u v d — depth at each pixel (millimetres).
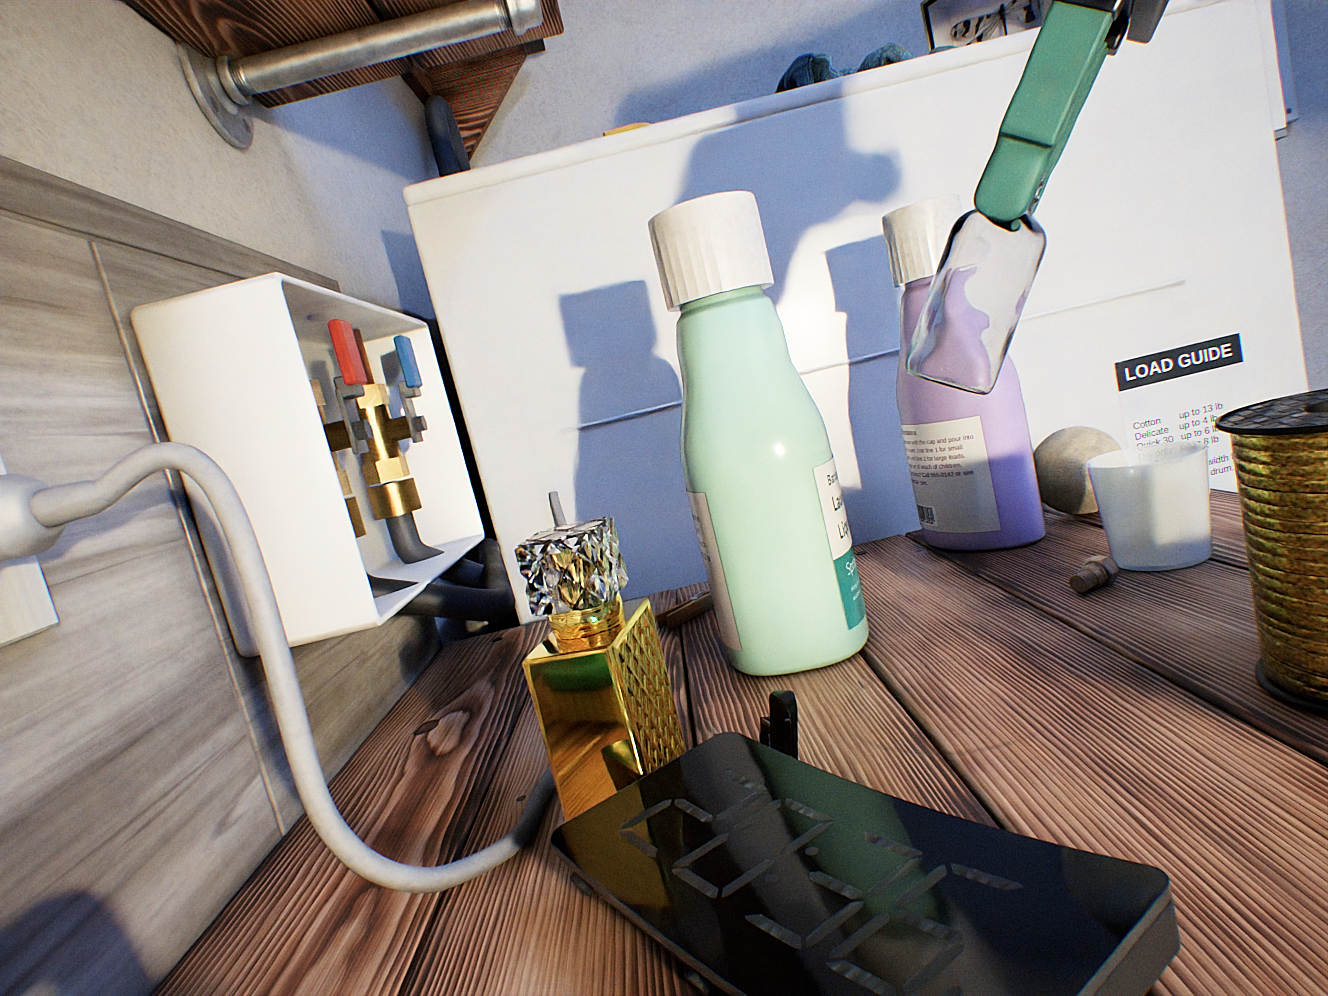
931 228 550
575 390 699
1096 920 168
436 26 522
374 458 540
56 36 383
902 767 313
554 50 1350
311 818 246
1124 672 345
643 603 323
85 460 320
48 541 242
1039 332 696
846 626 430
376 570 564
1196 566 445
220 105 525
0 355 290
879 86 669
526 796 366
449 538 628
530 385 698
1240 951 193
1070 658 370
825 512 423
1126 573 461
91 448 325
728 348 428
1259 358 700
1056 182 679
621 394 699
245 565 235
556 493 707
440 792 394
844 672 419
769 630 427
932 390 565
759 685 430
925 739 331
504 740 442
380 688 543
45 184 334
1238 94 672
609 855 243
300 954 287
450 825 357
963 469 563
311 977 272
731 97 1362
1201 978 188
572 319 691
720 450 417
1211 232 686
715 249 429
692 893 219
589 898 277
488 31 531
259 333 366
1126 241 686
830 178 677
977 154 676
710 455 420
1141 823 246
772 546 419
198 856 330
